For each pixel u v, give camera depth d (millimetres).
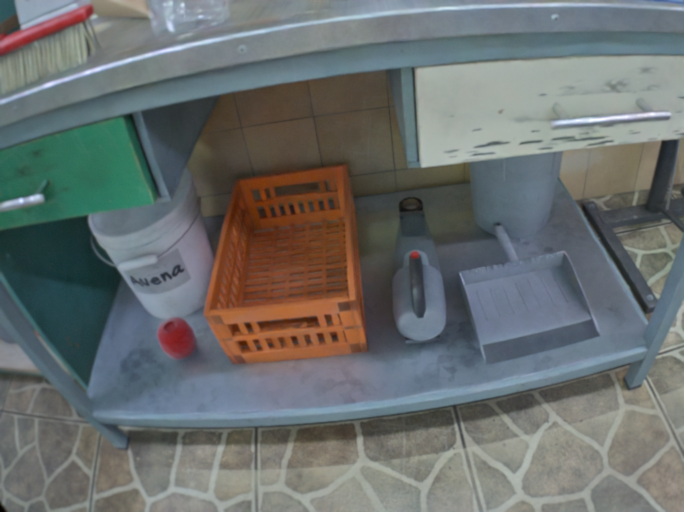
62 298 900
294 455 881
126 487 742
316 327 856
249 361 877
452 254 1144
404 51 457
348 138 1288
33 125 390
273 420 797
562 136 559
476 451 903
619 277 1073
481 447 911
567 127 500
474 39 464
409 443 920
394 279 972
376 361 901
